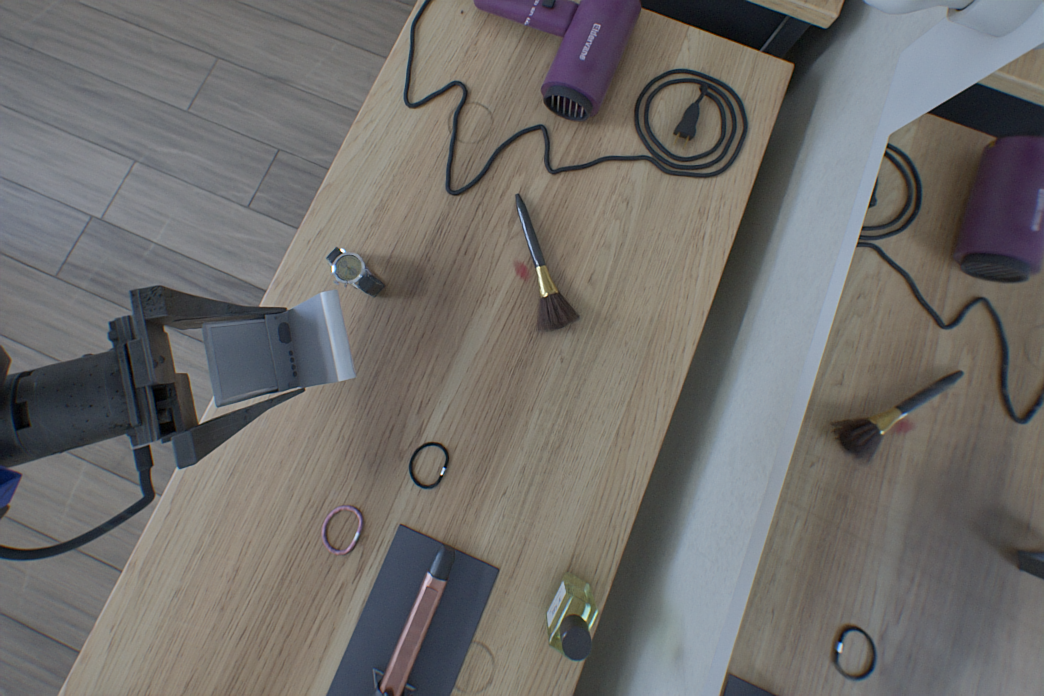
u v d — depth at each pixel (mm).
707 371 776
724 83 722
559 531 617
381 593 601
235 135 1519
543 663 591
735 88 726
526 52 736
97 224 1466
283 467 629
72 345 1402
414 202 693
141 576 606
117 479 1338
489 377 651
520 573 608
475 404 644
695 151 708
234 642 594
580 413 643
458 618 596
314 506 621
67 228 1464
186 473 628
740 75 730
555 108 703
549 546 614
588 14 667
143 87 1547
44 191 1484
